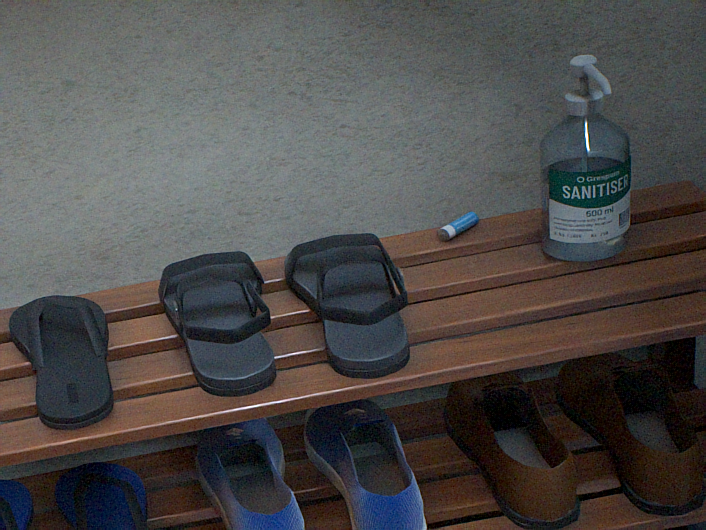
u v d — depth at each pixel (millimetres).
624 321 1305
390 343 1297
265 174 1502
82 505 1507
